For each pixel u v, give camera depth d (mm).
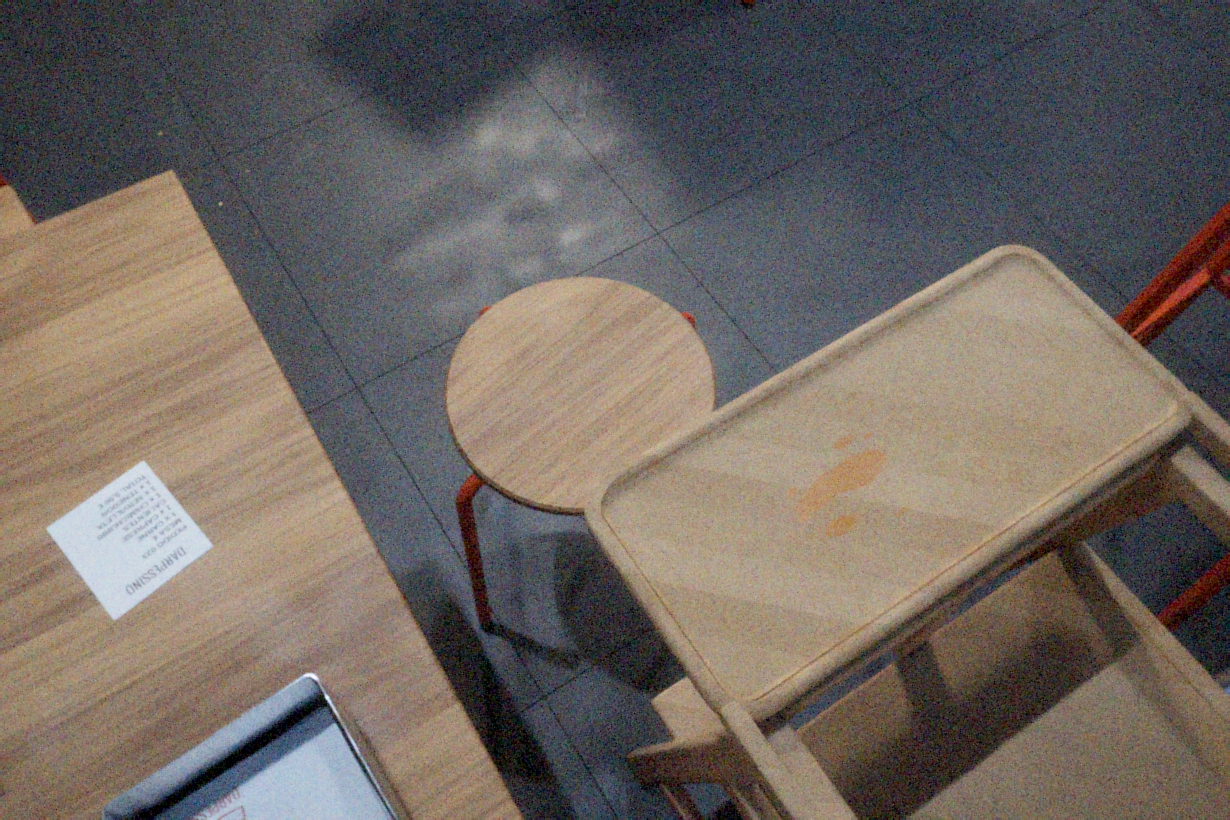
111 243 866
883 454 736
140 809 602
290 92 1992
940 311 800
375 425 1620
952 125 1946
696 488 724
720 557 697
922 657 869
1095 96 1983
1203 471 746
